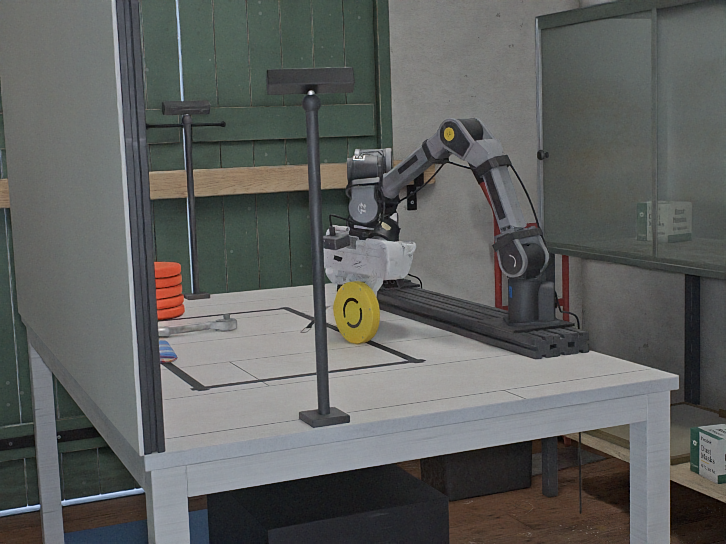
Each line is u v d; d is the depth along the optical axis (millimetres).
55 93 1914
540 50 3567
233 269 4009
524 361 2005
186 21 3846
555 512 3597
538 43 3574
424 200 4260
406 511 2172
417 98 4202
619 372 1889
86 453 3862
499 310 2327
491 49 4309
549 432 1767
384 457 1653
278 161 4035
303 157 4073
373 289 2205
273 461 1581
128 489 3936
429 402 1729
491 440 1725
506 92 4356
